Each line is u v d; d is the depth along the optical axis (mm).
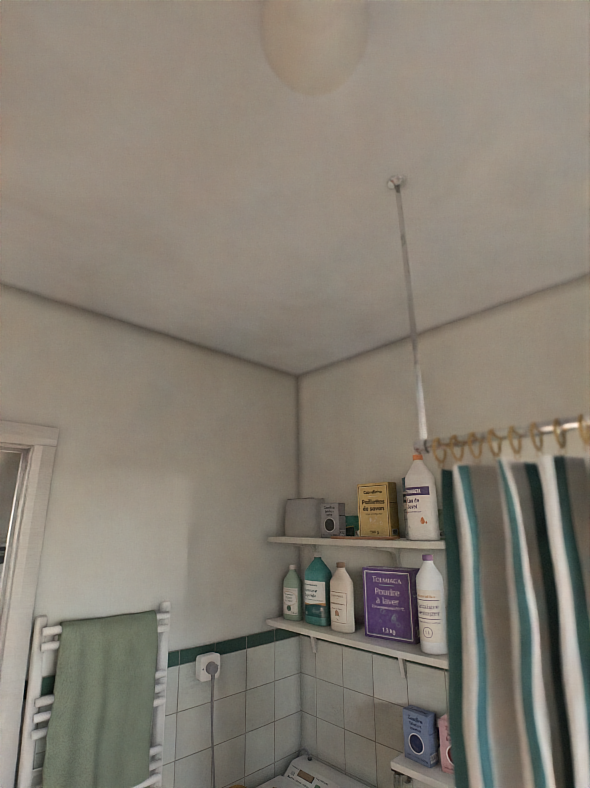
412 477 1387
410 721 1247
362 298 1444
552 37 635
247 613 1690
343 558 1767
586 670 502
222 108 764
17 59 662
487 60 675
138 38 641
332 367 2045
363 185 951
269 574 1809
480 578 623
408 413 1682
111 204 999
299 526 1782
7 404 1268
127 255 1197
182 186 949
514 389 1398
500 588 638
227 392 1872
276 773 1601
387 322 1620
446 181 937
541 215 1039
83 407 1427
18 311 1347
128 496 1467
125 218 1048
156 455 1574
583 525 576
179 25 625
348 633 1490
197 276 1307
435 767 1173
